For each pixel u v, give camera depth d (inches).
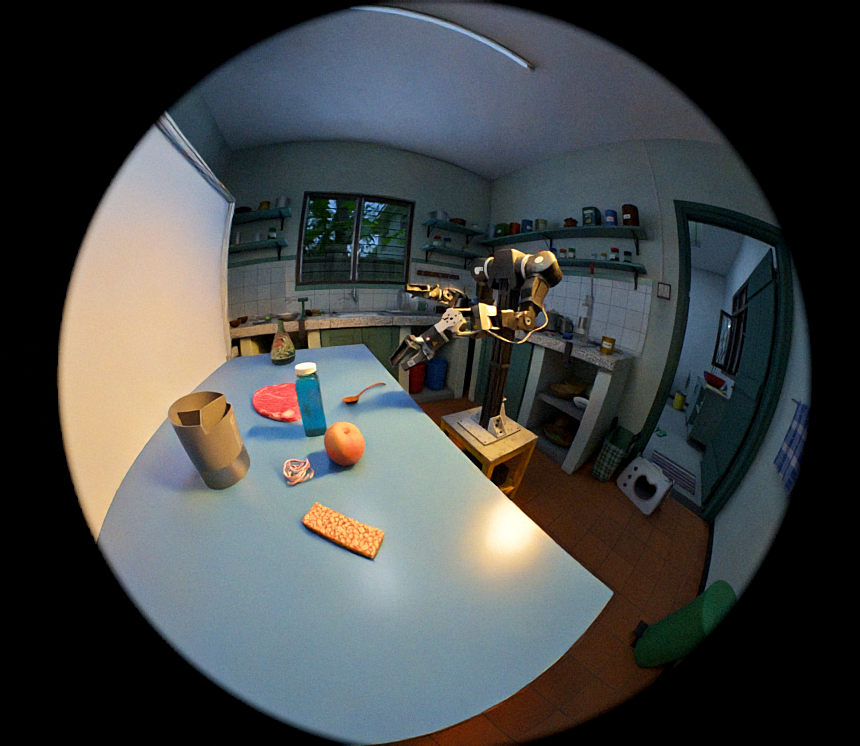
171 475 7.08
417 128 44.29
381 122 39.11
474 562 8.36
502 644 3.83
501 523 10.74
